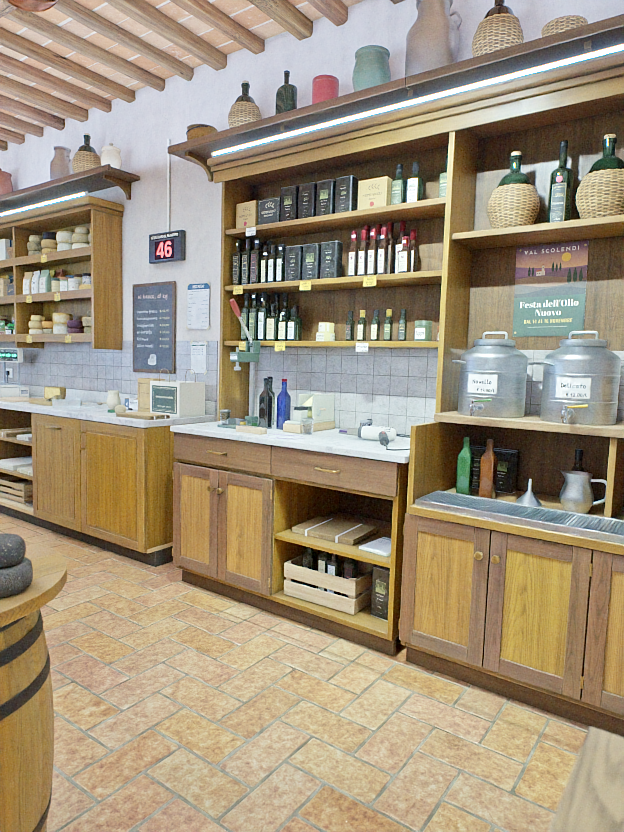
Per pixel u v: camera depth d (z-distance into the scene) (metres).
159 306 4.071
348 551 2.602
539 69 2.210
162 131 3.972
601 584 1.954
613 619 1.945
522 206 2.400
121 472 3.514
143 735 1.949
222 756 1.857
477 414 2.449
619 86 2.094
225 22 3.159
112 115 4.276
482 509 2.242
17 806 1.225
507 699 2.224
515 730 2.032
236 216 3.395
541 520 2.092
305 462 2.656
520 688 2.199
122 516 3.536
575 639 2.014
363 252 2.882
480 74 2.501
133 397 4.307
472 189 2.689
